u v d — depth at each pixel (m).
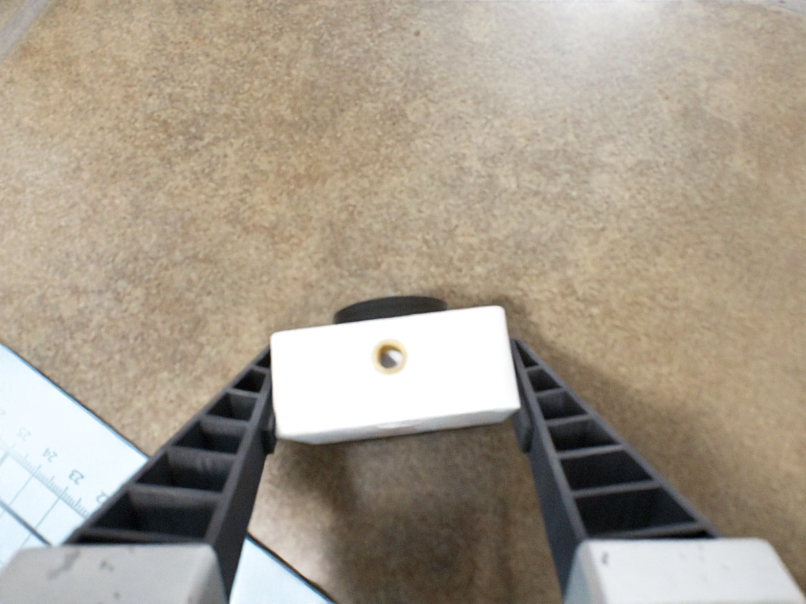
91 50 0.194
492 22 0.189
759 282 0.158
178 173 0.178
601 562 0.079
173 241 0.172
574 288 0.160
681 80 0.178
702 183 0.168
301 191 0.174
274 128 0.181
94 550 0.079
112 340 0.163
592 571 0.078
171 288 0.167
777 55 0.179
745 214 0.164
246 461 0.101
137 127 0.184
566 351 0.155
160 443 0.154
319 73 0.186
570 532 0.089
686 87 0.177
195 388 0.158
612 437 0.107
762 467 0.144
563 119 0.176
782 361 0.151
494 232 0.167
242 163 0.178
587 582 0.078
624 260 0.162
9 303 0.169
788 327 0.154
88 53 0.194
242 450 0.102
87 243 0.173
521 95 0.180
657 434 0.148
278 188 0.175
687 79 0.178
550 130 0.176
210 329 0.163
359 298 0.163
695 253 0.161
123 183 0.178
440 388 0.114
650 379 0.152
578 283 0.161
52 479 0.150
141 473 0.096
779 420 0.147
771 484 0.143
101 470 0.150
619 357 0.154
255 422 0.109
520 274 0.162
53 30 0.198
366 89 0.184
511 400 0.113
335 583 0.142
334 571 0.142
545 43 0.185
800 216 0.163
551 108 0.178
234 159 0.179
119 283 0.169
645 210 0.166
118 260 0.171
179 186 0.177
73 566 0.077
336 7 0.194
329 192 0.174
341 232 0.169
